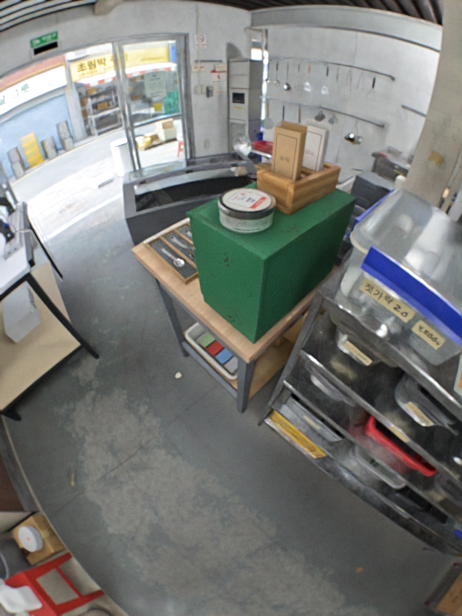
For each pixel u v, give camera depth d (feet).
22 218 3.482
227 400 4.444
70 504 2.935
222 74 7.761
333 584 2.160
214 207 1.497
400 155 5.710
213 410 4.326
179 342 4.400
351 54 4.064
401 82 3.802
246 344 2.002
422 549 2.207
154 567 2.434
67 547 2.316
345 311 1.098
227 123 10.257
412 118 4.483
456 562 1.618
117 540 2.675
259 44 7.608
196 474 3.614
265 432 4.087
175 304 5.734
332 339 1.639
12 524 2.025
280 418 3.076
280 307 1.845
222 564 2.585
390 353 1.005
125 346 5.059
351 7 2.866
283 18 4.899
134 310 5.626
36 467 3.229
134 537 2.772
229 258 1.430
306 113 7.023
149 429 4.055
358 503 3.160
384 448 1.686
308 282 2.007
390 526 2.745
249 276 1.391
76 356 4.854
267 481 3.553
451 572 1.480
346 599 1.864
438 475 1.429
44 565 1.478
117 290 5.999
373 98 4.905
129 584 2.096
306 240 1.442
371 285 0.943
